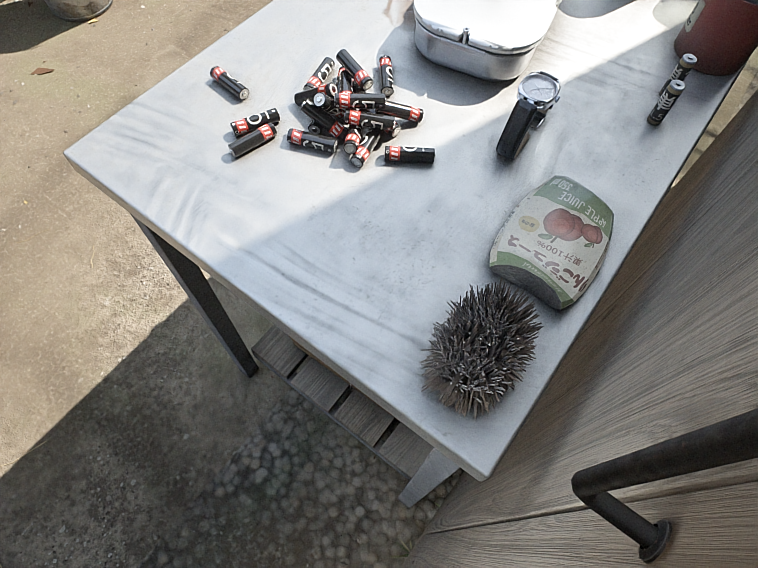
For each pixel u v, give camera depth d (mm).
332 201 484
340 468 1038
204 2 1692
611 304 619
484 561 379
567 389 523
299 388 990
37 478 1013
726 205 389
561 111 545
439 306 437
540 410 602
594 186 500
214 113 531
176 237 462
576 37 601
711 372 217
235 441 1057
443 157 512
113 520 983
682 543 154
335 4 616
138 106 533
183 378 1114
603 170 510
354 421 964
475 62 539
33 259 1237
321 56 574
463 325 395
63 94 1487
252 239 462
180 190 485
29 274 1218
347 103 490
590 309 440
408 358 415
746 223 310
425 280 448
